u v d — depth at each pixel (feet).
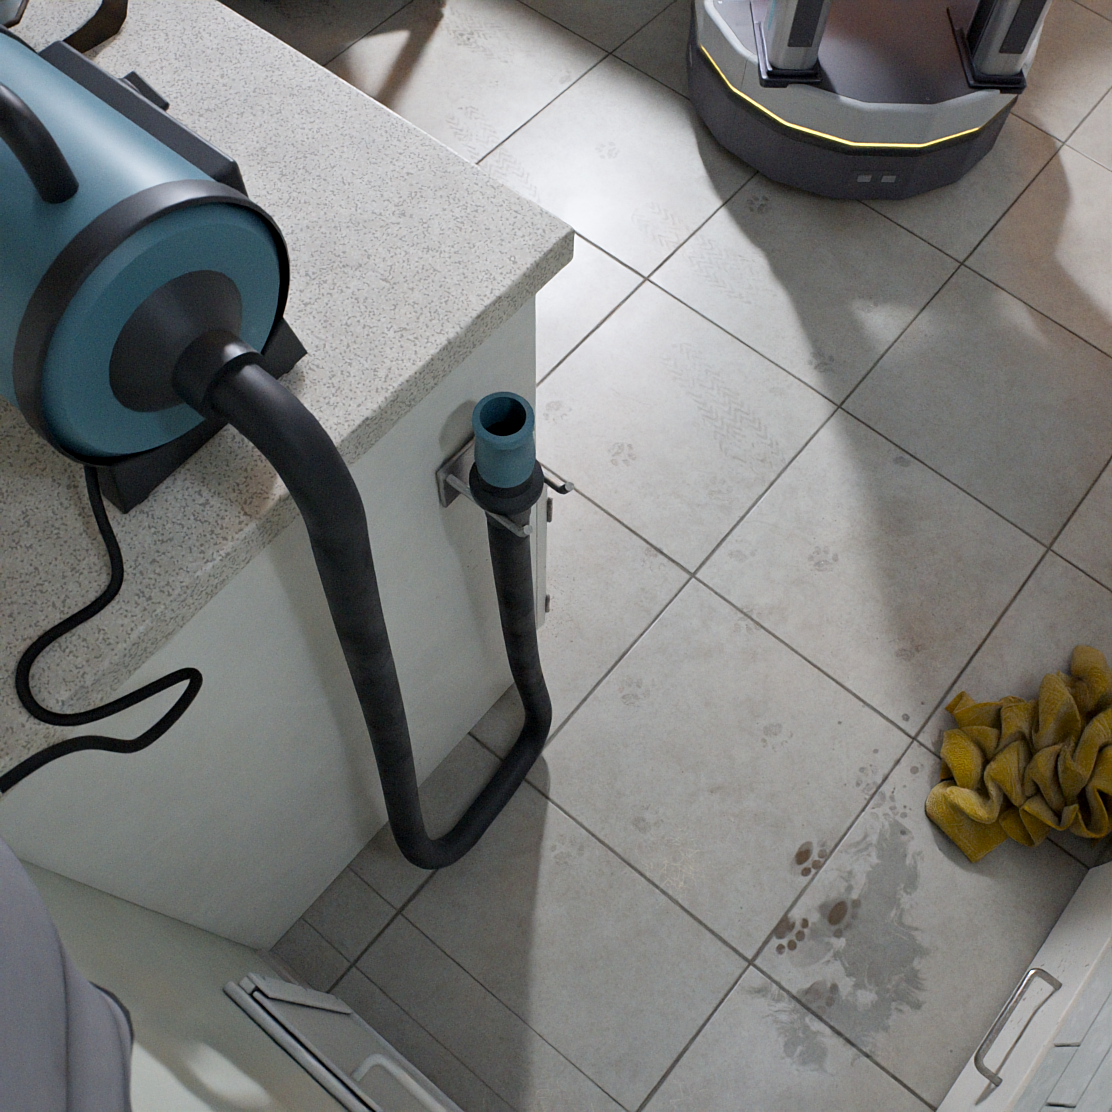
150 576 2.352
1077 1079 3.612
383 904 4.905
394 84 7.000
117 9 3.022
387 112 2.929
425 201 2.801
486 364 2.871
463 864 4.986
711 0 6.220
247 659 2.813
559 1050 4.666
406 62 7.086
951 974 4.829
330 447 2.117
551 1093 4.594
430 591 3.604
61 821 2.533
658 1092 4.607
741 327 6.261
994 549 5.716
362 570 2.454
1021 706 5.191
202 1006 2.696
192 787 3.030
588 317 6.263
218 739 2.973
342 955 4.809
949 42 6.132
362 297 2.670
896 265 6.481
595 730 5.265
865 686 5.388
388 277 2.697
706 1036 4.704
